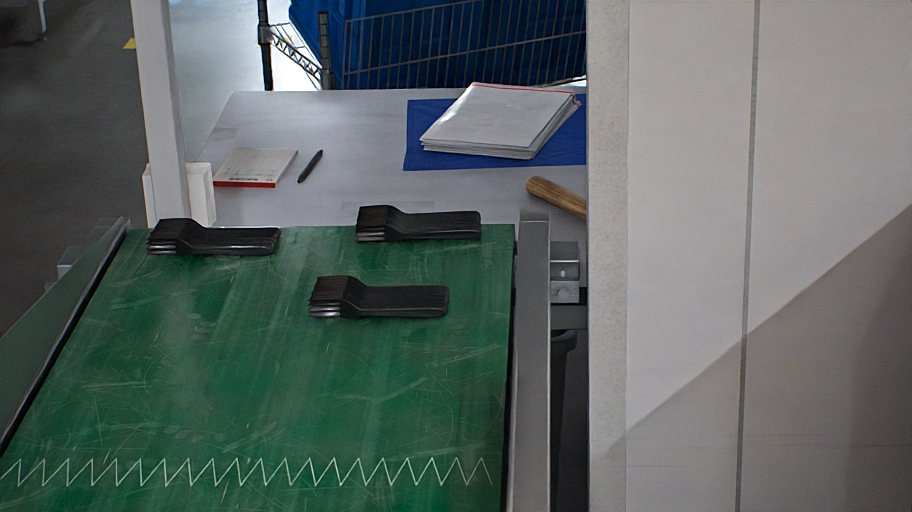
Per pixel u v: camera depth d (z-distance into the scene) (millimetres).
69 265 2202
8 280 4177
